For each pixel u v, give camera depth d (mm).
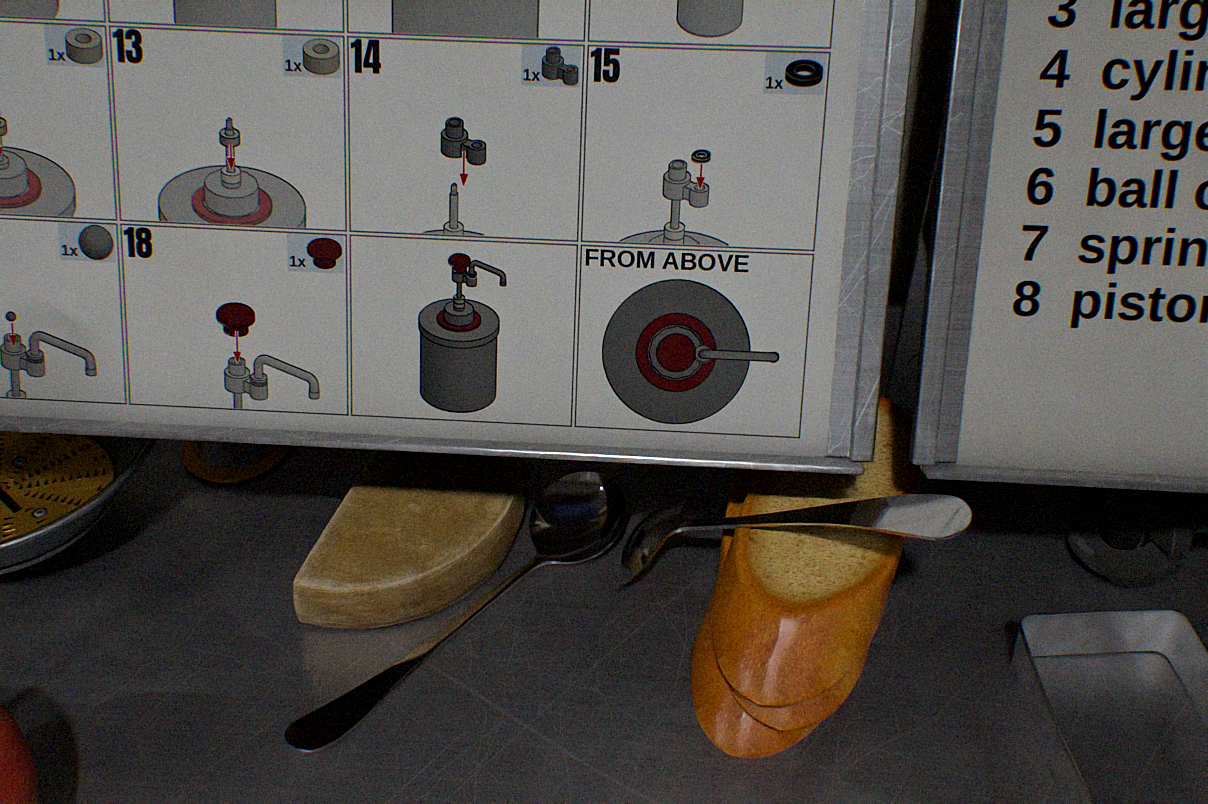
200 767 470
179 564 547
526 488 583
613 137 425
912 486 495
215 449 603
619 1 416
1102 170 417
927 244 551
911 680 500
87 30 429
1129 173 417
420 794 461
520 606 528
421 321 444
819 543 473
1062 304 428
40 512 542
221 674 502
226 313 448
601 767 469
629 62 420
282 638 516
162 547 554
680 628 520
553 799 459
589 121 425
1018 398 436
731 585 465
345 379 450
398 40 423
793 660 444
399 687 495
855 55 415
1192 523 545
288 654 509
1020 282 427
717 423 445
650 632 518
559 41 420
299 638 516
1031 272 426
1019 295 428
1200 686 486
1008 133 417
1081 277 425
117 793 462
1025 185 420
